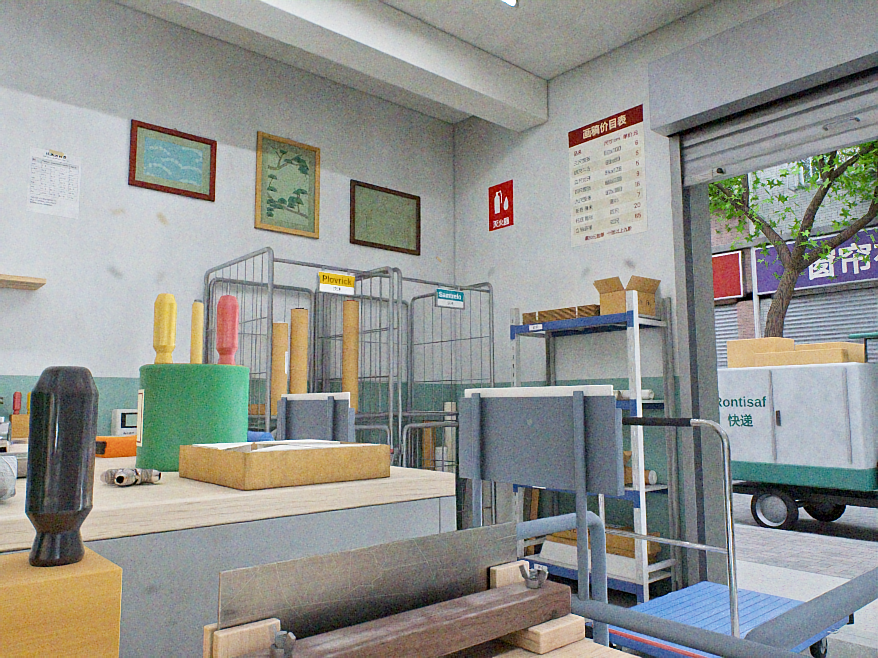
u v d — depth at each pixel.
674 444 3.314
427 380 4.426
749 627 2.378
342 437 0.954
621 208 3.669
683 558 3.267
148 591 0.467
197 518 0.493
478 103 3.868
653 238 3.509
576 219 3.897
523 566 0.493
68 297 3.064
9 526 0.417
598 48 3.768
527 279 4.156
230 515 0.510
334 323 3.990
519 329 3.714
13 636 0.286
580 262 3.857
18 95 3.000
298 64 3.928
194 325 0.758
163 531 0.478
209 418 0.706
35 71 3.053
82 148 3.156
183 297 3.411
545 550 3.606
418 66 3.444
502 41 3.690
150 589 0.468
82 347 3.085
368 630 0.393
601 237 3.756
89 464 0.335
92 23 3.233
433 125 4.656
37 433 0.324
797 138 2.938
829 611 0.588
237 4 2.898
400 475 0.642
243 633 0.367
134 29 3.362
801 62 2.771
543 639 0.449
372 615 0.434
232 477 0.548
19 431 2.783
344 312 3.348
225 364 0.727
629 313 3.188
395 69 3.469
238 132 3.687
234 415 0.729
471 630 0.421
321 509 0.562
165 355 0.730
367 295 4.165
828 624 0.584
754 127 3.086
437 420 4.086
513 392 0.718
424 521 0.632
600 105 3.823
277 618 0.391
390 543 0.448
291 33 3.127
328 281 3.089
